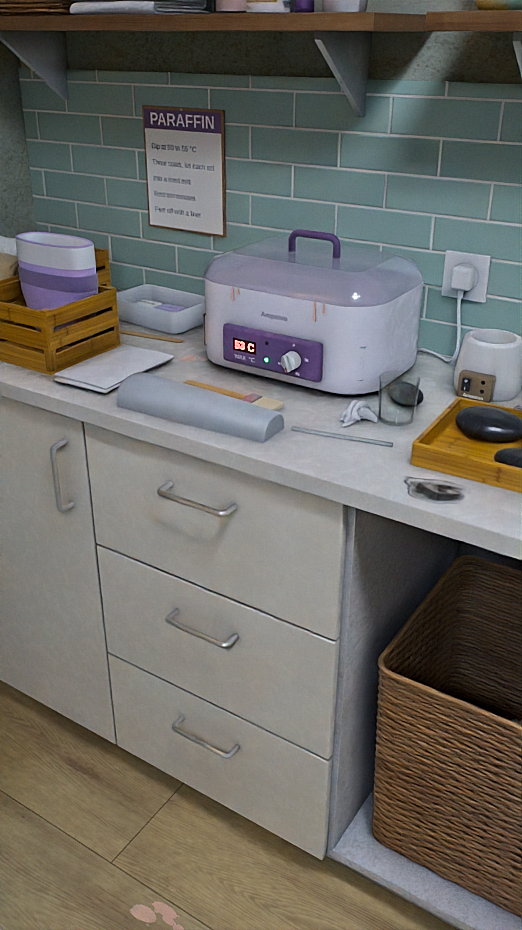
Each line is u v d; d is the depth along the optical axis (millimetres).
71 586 1619
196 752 1602
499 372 1367
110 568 1525
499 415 1241
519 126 1356
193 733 1583
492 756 1283
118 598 1548
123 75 1747
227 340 1451
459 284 1482
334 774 1429
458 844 1406
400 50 1425
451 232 1488
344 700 1352
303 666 1339
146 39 1695
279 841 1644
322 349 1358
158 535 1413
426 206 1495
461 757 1318
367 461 1197
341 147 1541
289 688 1378
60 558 1602
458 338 1516
